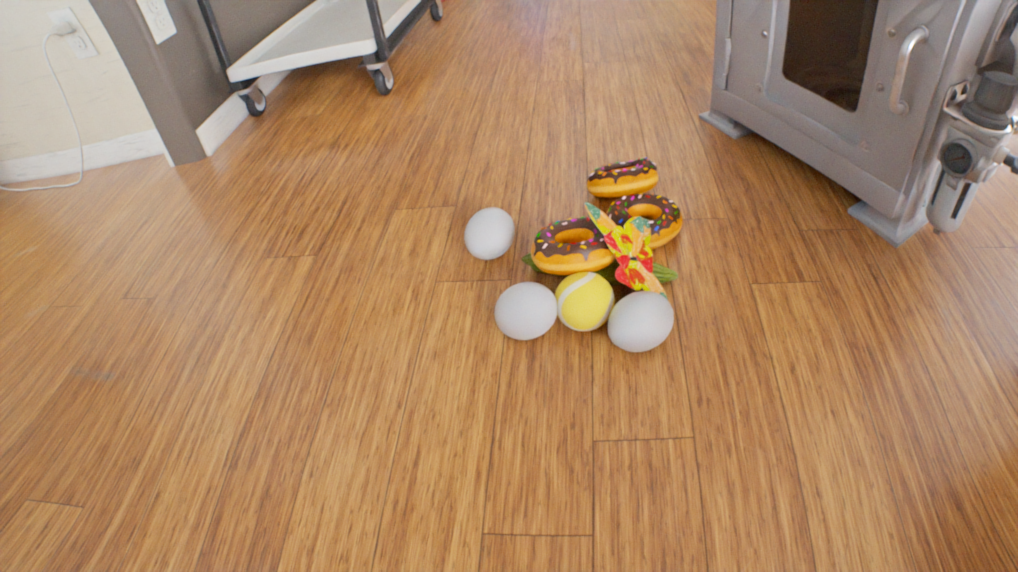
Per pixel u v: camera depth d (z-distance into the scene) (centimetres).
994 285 58.2
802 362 54.3
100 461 50.7
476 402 55.0
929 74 49.9
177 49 91.9
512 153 89.7
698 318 60.4
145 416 55.5
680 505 44.8
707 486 45.8
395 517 46.1
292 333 64.2
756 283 63.4
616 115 96.7
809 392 51.5
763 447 47.8
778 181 78.2
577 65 115.8
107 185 106.3
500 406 54.4
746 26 73.4
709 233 70.7
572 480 47.8
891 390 49.9
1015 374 48.1
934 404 47.6
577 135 92.3
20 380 61.4
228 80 107.3
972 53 48.2
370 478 49.2
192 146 102.4
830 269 63.8
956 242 65.0
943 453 43.4
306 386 58.0
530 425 52.5
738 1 72.1
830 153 70.3
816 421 48.9
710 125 91.8
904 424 46.7
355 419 54.4
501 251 68.2
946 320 55.3
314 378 58.8
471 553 43.3
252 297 69.9
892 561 37.1
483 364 58.5
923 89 51.6
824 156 71.7
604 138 90.8
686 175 80.9
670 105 98.3
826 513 41.8
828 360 54.0
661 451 49.0
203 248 80.1
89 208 99.0
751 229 70.6
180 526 44.9
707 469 47.0
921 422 46.4
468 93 109.8
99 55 94.2
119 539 43.6
